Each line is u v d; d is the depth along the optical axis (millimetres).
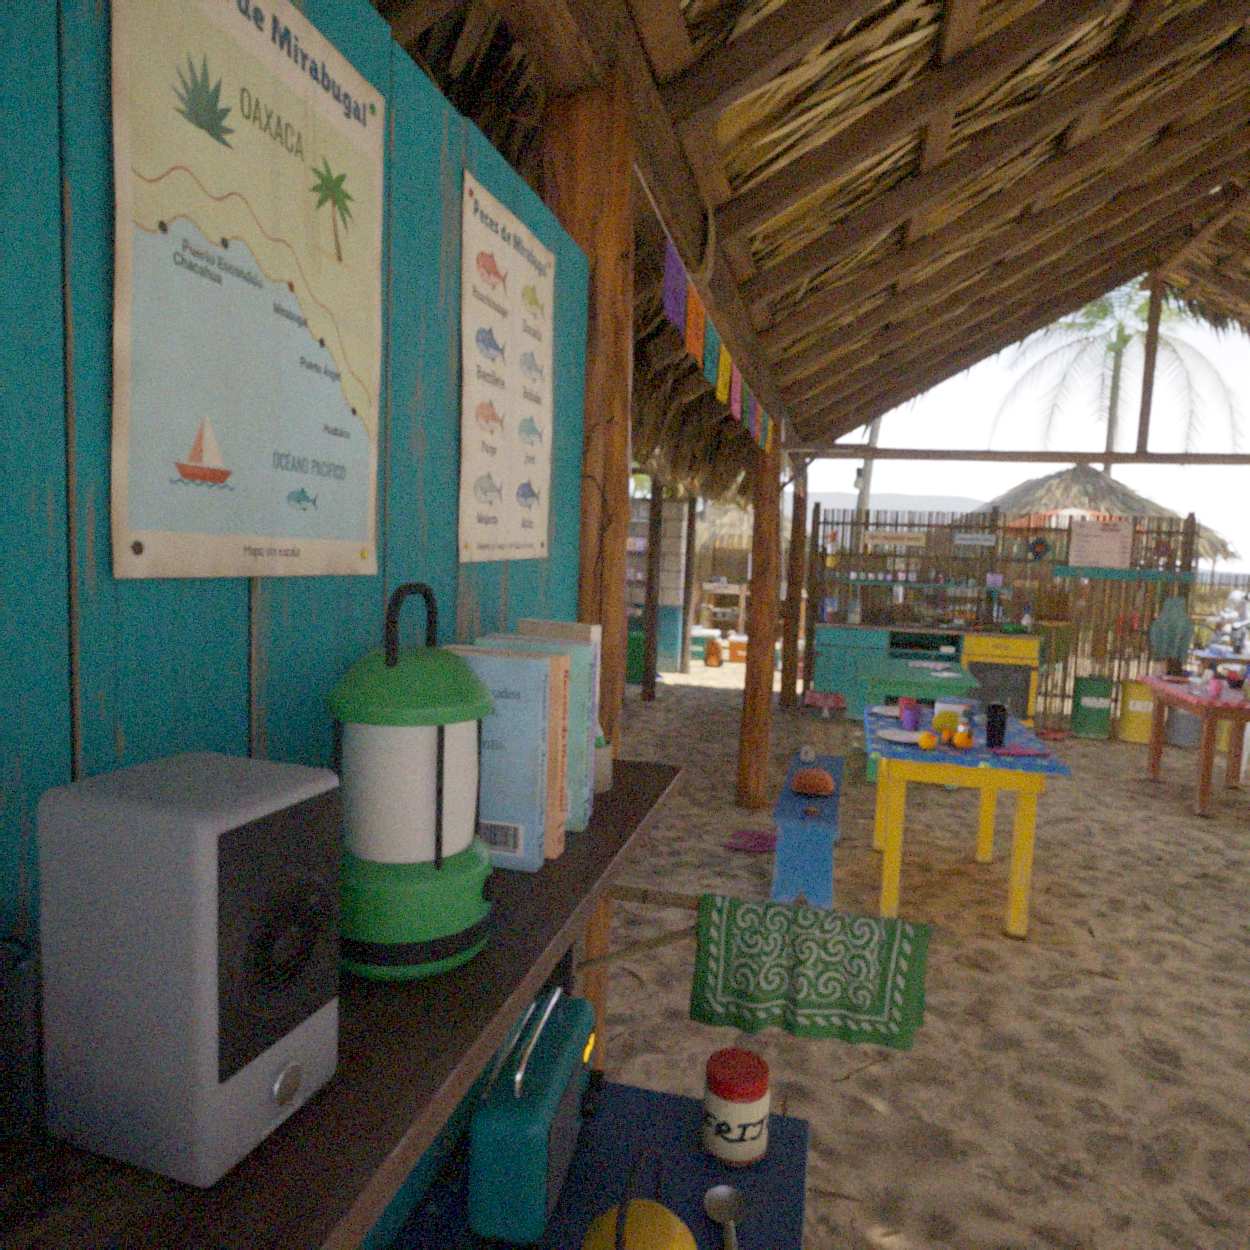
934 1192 2091
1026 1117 2383
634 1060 2578
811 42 1841
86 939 358
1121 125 3597
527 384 1118
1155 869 4384
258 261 606
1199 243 6643
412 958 520
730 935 1244
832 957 1212
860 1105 2408
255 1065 369
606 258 1384
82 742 494
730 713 8117
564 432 1290
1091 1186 2133
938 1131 2314
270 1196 351
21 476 446
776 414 4699
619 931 3430
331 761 740
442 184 871
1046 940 3508
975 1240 1945
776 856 3716
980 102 3013
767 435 4478
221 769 403
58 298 461
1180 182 4801
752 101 2300
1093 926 3659
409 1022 482
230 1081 355
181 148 533
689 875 4054
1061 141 3706
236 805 354
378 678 521
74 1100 367
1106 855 4561
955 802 5453
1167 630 7608
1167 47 2896
